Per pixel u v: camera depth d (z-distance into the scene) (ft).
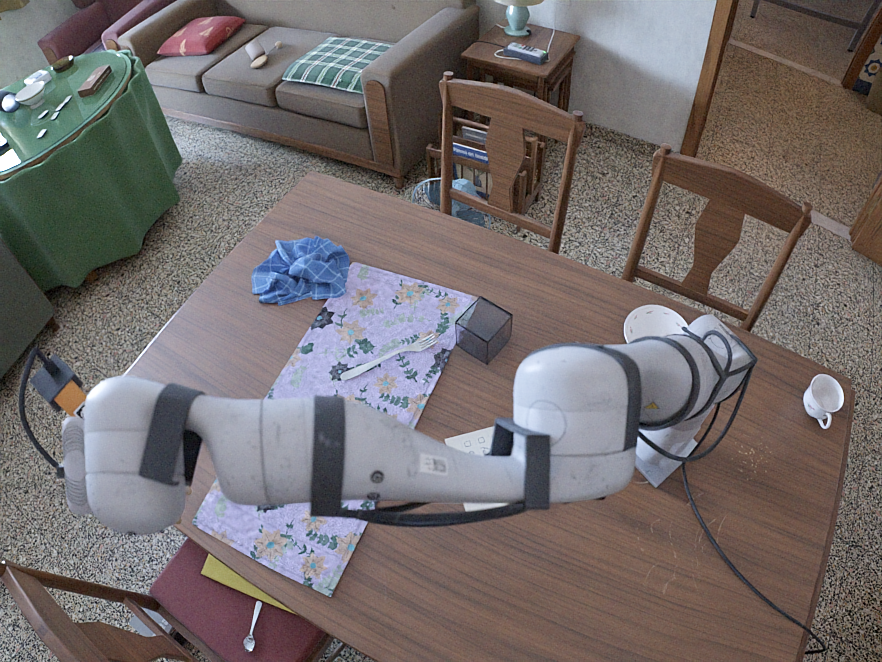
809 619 2.572
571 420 1.221
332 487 1.122
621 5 6.813
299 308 3.915
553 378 1.234
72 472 1.420
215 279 4.116
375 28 8.461
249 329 3.834
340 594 2.820
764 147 8.751
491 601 2.770
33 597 2.270
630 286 3.891
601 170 8.362
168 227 8.155
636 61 7.407
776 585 2.641
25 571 2.464
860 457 5.466
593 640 2.606
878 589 4.585
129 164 6.773
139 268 7.702
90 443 1.025
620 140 8.635
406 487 1.170
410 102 7.205
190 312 3.950
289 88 7.635
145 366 3.700
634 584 2.760
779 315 6.697
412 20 8.053
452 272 4.029
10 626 4.774
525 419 1.299
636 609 2.679
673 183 4.036
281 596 2.814
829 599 4.607
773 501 2.934
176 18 8.858
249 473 1.077
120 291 7.472
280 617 3.629
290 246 4.229
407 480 1.165
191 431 1.282
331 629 2.709
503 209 5.219
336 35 8.577
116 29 8.616
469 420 3.378
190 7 9.010
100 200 6.476
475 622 2.710
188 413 1.074
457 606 2.764
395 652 2.633
